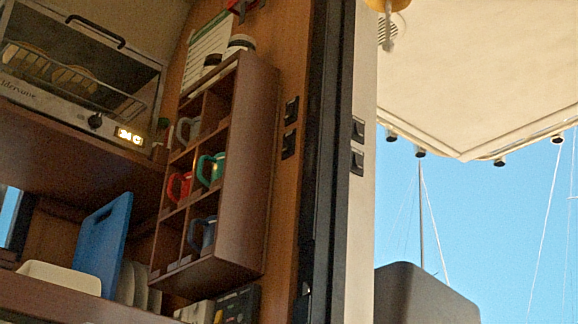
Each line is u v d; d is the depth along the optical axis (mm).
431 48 2229
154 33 2050
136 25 2020
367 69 1614
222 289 1414
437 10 2082
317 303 1227
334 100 1432
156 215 1731
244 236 1328
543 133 2653
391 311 1517
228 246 1297
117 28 1991
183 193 1486
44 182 1628
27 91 1424
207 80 1563
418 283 1580
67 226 1723
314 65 1471
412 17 2114
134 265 1586
